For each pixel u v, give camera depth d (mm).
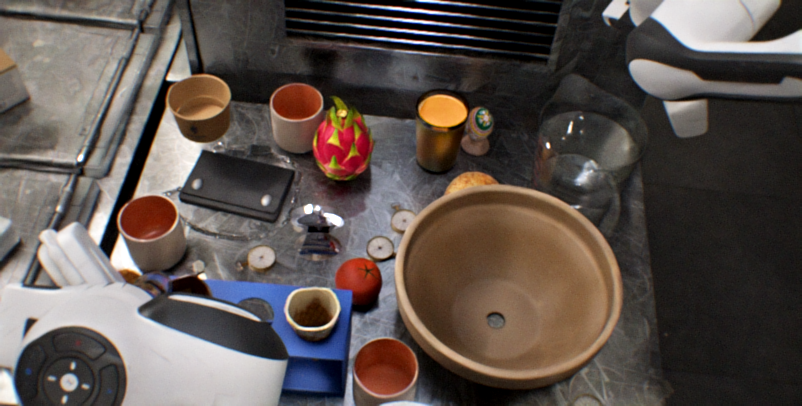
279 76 1381
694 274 2289
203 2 1273
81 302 571
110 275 751
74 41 1405
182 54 1450
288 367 1091
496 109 1392
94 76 1357
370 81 1366
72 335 522
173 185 1269
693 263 2311
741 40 891
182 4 1280
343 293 1045
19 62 1368
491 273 1179
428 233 1121
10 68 1258
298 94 1318
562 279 1141
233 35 1316
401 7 1238
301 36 1293
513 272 1177
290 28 1290
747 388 2088
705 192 2467
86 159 1258
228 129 1342
